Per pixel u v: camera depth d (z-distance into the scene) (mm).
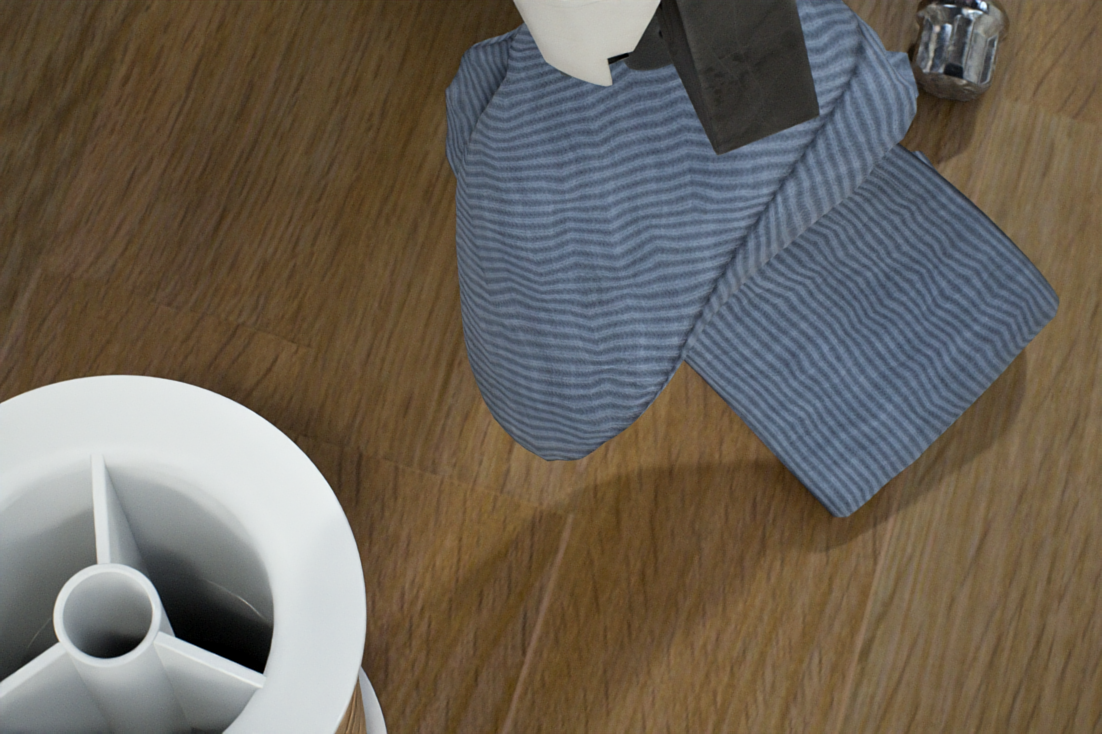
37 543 395
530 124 366
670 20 266
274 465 377
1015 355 478
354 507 477
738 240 367
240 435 378
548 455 406
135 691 378
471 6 521
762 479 482
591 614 470
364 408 485
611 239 372
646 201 367
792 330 468
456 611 470
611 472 481
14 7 518
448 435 483
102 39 516
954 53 501
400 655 466
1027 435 487
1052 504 481
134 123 508
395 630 468
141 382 381
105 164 504
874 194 447
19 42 515
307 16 519
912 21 522
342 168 505
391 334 491
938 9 504
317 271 496
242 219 500
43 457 376
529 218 377
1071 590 474
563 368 390
